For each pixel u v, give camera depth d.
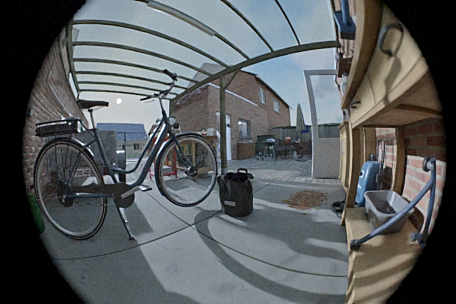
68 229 0.289
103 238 0.468
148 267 0.406
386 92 0.155
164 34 1.419
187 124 6.045
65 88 0.714
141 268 0.381
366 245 0.269
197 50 2.031
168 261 0.495
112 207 0.948
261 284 0.377
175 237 0.734
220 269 0.488
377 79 0.183
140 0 0.505
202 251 0.625
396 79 0.091
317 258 0.460
